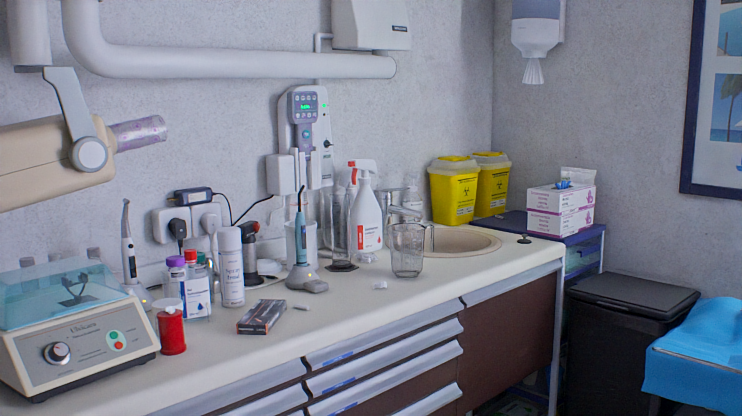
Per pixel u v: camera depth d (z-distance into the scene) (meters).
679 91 2.017
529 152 2.417
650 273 2.179
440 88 2.249
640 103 2.107
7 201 1.063
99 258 1.435
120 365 1.067
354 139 1.980
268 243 1.766
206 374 1.103
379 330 1.444
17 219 1.289
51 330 1.002
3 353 0.955
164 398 1.044
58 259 1.251
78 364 1.007
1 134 1.054
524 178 2.450
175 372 1.091
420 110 2.188
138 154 1.471
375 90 2.016
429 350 1.608
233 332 1.272
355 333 1.367
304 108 1.734
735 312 1.759
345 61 1.745
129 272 1.356
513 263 1.809
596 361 1.987
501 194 2.412
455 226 2.229
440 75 2.239
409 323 1.508
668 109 2.049
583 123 2.253
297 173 1.748
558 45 2.267
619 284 2.053
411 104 2.150
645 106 2.098
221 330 1.281
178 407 1.083
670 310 1.838
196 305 1.312
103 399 0.988
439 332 1.608
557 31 2.168
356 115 1.972
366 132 2.014
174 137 1.533
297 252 1.546
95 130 1.155
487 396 1.845
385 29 1.856
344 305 1.439
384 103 2.054
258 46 1.673
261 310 1.334
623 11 2.092
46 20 1.121
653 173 2.117
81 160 1.130
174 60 1.334
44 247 1.339
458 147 2.374
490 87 2.469
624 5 2.087
